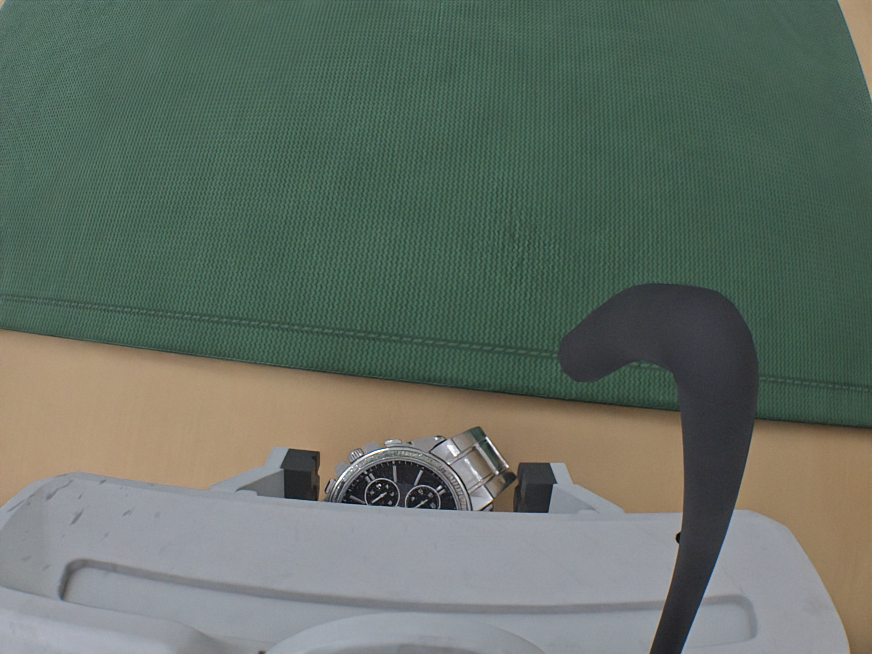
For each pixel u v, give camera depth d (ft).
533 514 0.491
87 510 0.461
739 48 0.795
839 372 0.664
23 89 1.024
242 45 0.940
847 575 0.611
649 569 0.407
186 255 0.862
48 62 1.028
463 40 0.872
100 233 0.900
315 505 0.498
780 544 0.415
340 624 0.311
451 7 0.891
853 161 0.720
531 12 0.866
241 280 0.836
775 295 0.706
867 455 0.643
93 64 0.998
